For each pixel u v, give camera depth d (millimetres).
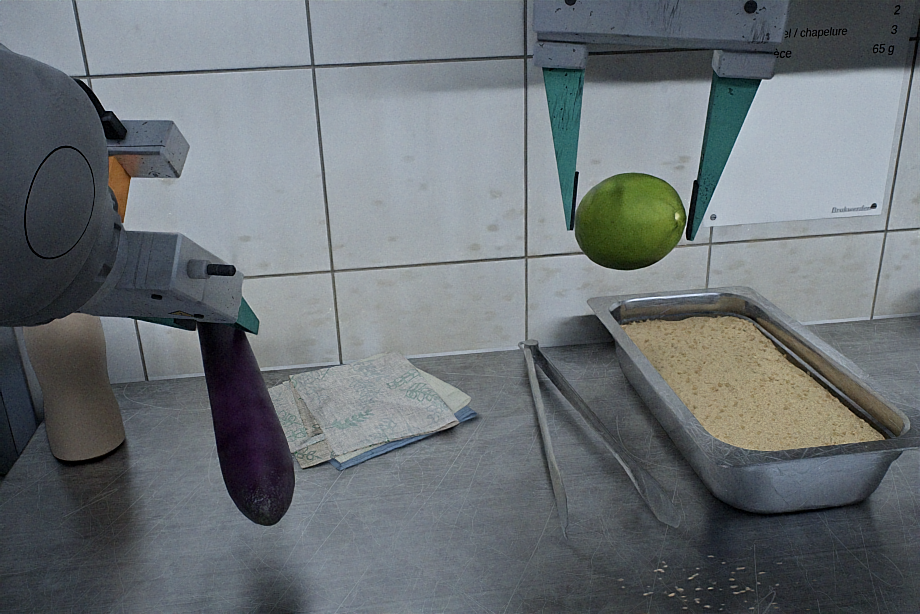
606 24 416
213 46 749
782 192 871
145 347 845
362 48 766
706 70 815
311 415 748
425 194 824
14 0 715
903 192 891
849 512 604
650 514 610
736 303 840
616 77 806
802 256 903
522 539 588
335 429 722
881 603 517
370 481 663
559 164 458
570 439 713
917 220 905
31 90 289
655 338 777
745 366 708
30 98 288
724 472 591
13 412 812
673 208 455
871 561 553
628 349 725
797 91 833
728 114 429
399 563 568
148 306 508
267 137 784
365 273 846
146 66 748
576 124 446
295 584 551
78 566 577
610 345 892
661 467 668
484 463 682
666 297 843
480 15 769
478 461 685
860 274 921
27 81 288
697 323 819
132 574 567
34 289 315
